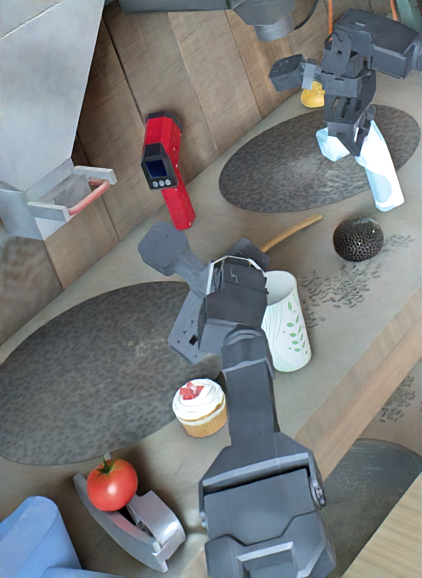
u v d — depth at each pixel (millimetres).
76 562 1343
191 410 1511
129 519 1434
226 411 1553
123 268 1984
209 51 2248
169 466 1494
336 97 1631
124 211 2088
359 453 2062
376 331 1602
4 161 1559
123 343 1770
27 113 1580
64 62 1621
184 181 2194
